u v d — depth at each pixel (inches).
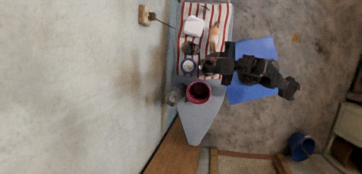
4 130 6.18
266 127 66.04
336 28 47.20
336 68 50.97
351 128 43.56
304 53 55.05
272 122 64.87
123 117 22.24
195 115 37.08
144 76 28.48
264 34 58.22
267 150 68.11
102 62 16.43
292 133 63.27
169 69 45.59
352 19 44.61
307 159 58.26
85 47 13.51
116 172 20.64
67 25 10.81
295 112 61.14
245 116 67.46
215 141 73.62
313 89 56.77
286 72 59.00
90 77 14.77
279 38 56.90
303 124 60.99
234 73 39.56
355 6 43.55
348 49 47.34
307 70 56.10
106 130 18.18
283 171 54.56
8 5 5.88
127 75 22.34
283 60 58.35
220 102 34.94
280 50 57.84
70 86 12.19
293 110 61.24
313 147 53.14
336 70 51.14
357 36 45.36
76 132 13.10
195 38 33.20
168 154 36.80
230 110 68.59
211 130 72.87
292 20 53.55
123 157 22.75
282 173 54.25
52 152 9.88
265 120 65.52
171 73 48.46
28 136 7.64
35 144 8.19
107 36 16.64
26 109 7.63
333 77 52.31
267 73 15.10
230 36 31.37
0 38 5.75
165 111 45.93
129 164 24.90
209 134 73.57
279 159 62.07
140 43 25.28
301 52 55.38
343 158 45.78
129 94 23.51
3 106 6.10
